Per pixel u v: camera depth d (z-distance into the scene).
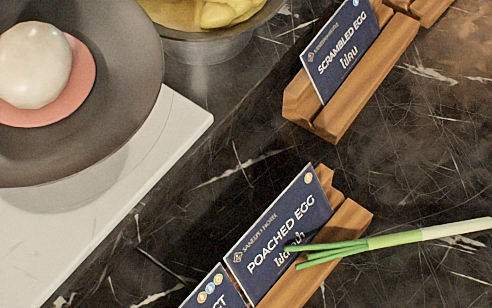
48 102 0.558
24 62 0.541
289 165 0.725
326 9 0.760
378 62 0.767
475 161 0.728
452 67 0.785
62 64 0.555
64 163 0.528
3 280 0.599
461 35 0.807
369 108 0.759
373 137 0.741
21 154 0.541
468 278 0.667
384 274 0.668
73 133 0.552
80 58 0.585
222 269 0.602
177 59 0.723
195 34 0.645
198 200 0.706
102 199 0.636
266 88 0.736
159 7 0.667
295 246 0.643
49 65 0.546
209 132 0.684
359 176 0.719
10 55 0.543
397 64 0.787
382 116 0.754
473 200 0.706
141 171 0.649
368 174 0.720
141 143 0.664
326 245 0.650
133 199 0.637
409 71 0.783
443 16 0.821
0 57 0.545
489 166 0.725
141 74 0.568
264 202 0.705
